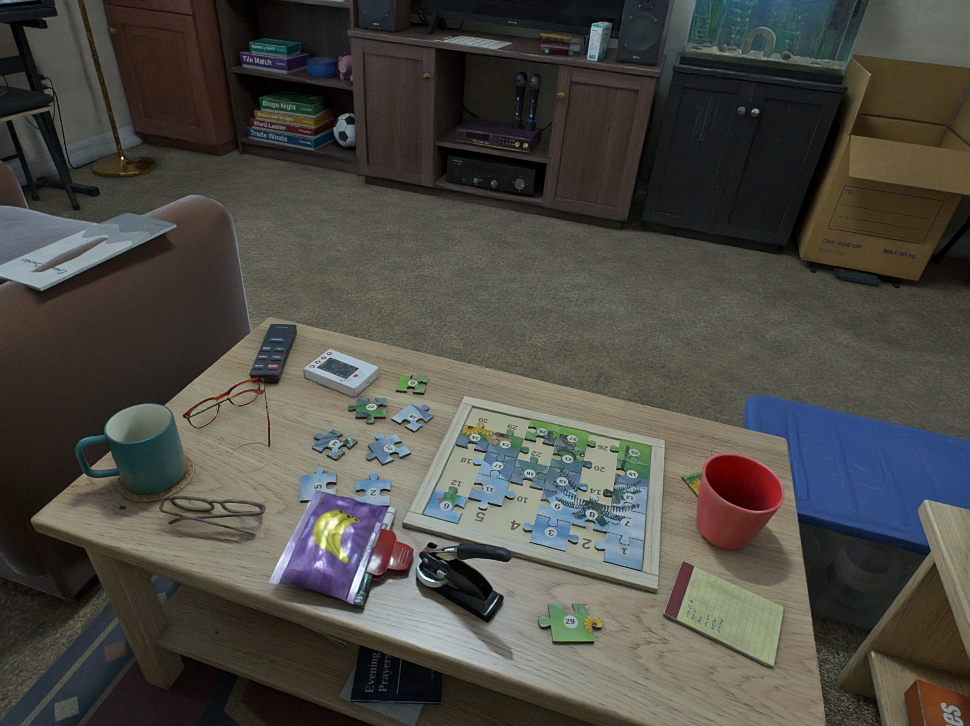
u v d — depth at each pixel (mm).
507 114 3204
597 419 1075
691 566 830
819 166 2750
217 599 1096
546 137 3117
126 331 1129
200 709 1072
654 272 2590
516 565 819
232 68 3155
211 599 1095
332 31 3196
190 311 1281
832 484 1217
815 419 1380
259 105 3448
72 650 1138
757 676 719
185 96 3165
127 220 1190
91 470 852
